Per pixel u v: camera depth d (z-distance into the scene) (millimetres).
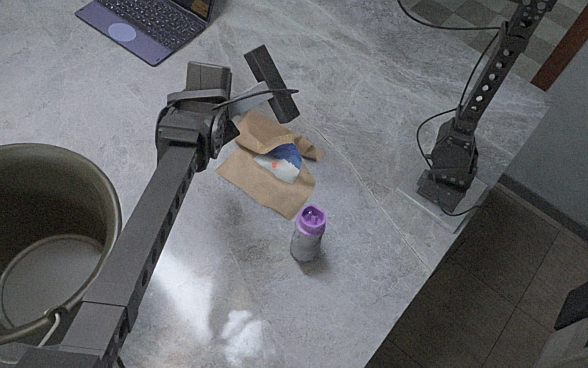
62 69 1151
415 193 1065
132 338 858
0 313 851
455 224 1036
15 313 851
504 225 2108
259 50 723
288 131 1129
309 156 1082
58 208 874
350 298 942
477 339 1832
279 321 904
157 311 887
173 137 555
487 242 2054
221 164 1062
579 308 1768
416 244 1020
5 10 1227
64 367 315
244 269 948
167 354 851
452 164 945
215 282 928
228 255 959
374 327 919
